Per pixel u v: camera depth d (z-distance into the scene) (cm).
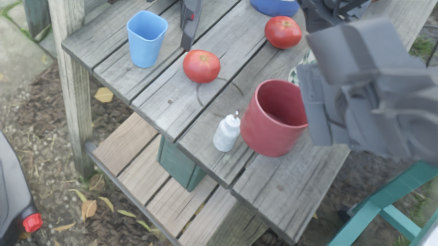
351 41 33.2
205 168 57.1
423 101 26.7
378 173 127.5
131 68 70.6
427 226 48.2
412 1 78.7
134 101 65.4
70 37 77.4
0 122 151.0
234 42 73.6
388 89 30.4
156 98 65.5
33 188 131.2
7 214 110.2
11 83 164.5
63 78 93.2
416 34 72.2
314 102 45.0
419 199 120.1
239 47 72.6
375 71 31.0
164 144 97.2
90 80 163.3
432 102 26.1
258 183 54.1
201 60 64.3
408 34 72.3
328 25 57.7
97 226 121.2
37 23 177.1
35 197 128.9
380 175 127.1
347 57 33.7
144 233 118.9
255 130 55.0
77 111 99.5
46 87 161.8
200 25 77.5
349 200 122.0
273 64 69.2
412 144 27.6
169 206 98.3
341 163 55.4
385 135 29.6
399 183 93.6
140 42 64.3
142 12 67.9
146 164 106.7
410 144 27.7
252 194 53.1
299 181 54.0
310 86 45.3
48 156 139.3
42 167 136.5
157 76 69.7
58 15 75.4
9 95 160.0
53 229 121.3
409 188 91.8
